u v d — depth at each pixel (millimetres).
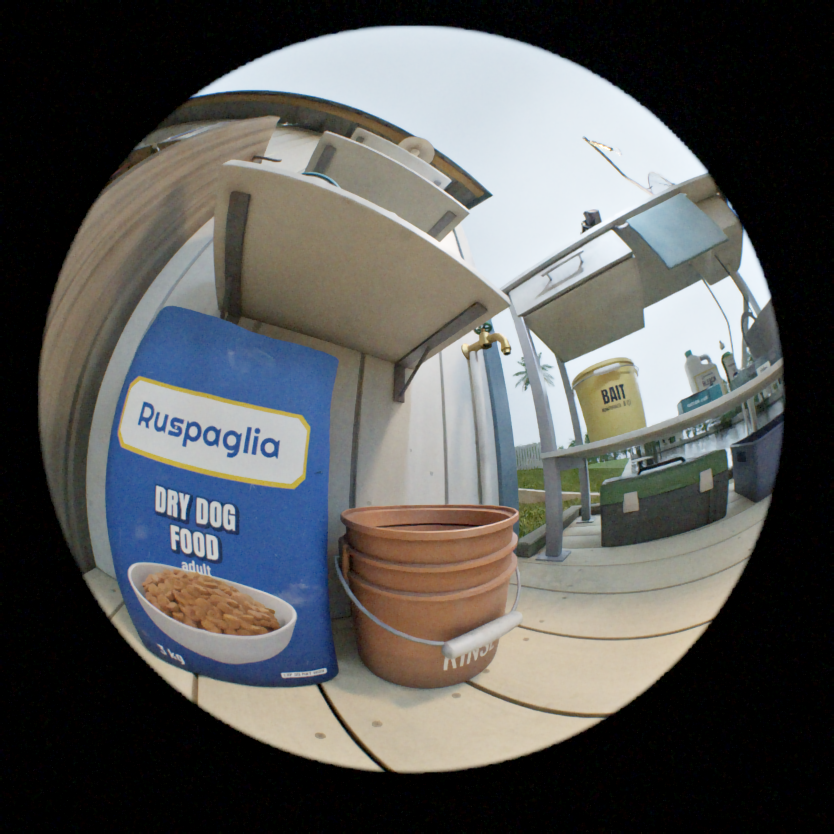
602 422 494
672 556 140
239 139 128
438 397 495
